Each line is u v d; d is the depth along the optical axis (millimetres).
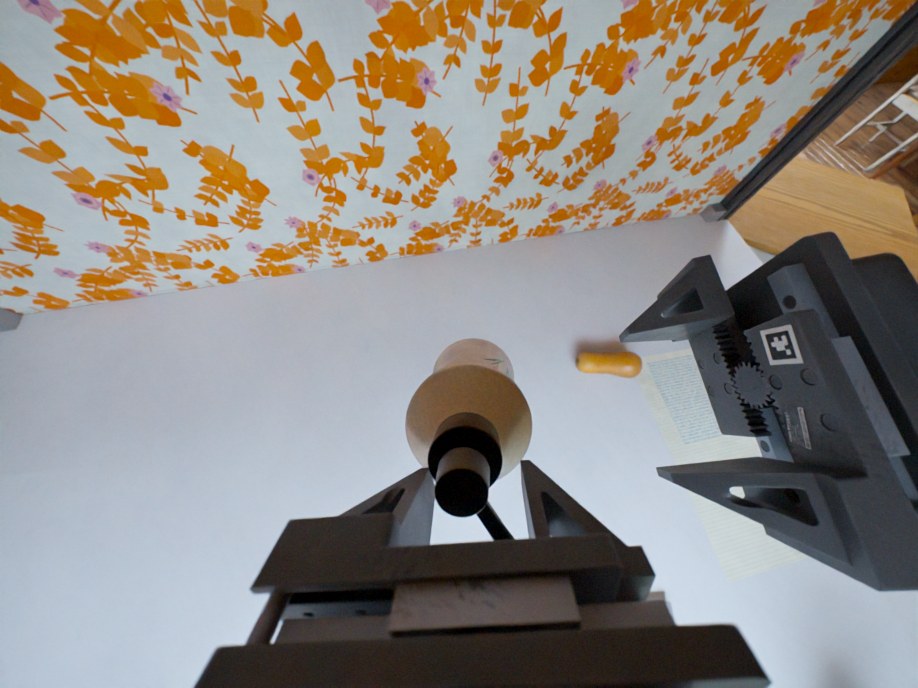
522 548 67
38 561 438
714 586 476
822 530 93
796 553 502
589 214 741
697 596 469
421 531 102
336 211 562
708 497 112
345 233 613
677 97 520
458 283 696
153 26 310
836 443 95
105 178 422
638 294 715
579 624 57
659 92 504
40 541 448
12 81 319
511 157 548
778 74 525
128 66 331
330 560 69
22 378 547
